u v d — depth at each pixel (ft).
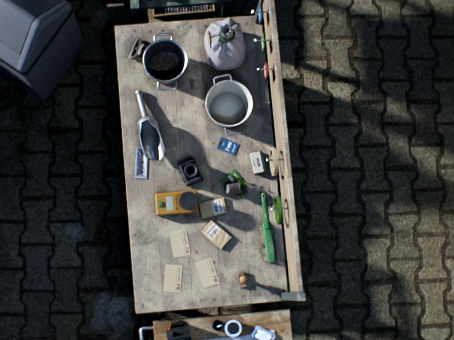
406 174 15.307
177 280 12.277
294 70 15.468
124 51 12.690
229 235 12.355
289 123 15.349
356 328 14.906
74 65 15.313
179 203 12.184
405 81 15.545
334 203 15.189
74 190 15.016
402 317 14.967
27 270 14.788
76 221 14.948
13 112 15.126
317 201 15.172
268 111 12.666
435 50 15.645
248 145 12.586
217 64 12.398
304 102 15.410
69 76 15.277
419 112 15.470
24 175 15.015
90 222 14.953
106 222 14.966
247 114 12.250
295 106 15.380
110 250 14.905
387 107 15.465
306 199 15.168
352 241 15.106
